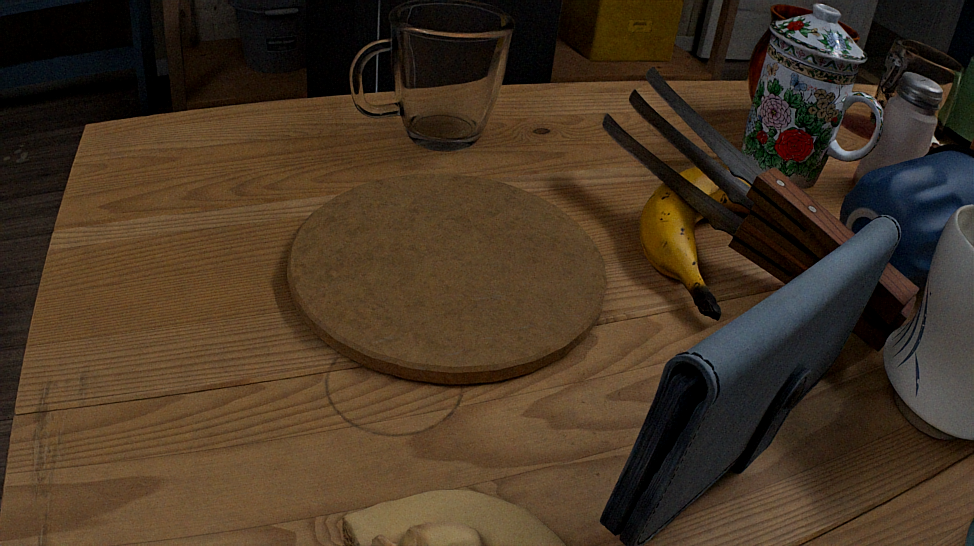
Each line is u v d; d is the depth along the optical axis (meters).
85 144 0.477
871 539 0.270
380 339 0.331
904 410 0.329
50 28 2.079
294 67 2.133
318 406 0.308
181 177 0.450
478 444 0.301
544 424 0.314
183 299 0.354
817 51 0.453
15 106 2.106
